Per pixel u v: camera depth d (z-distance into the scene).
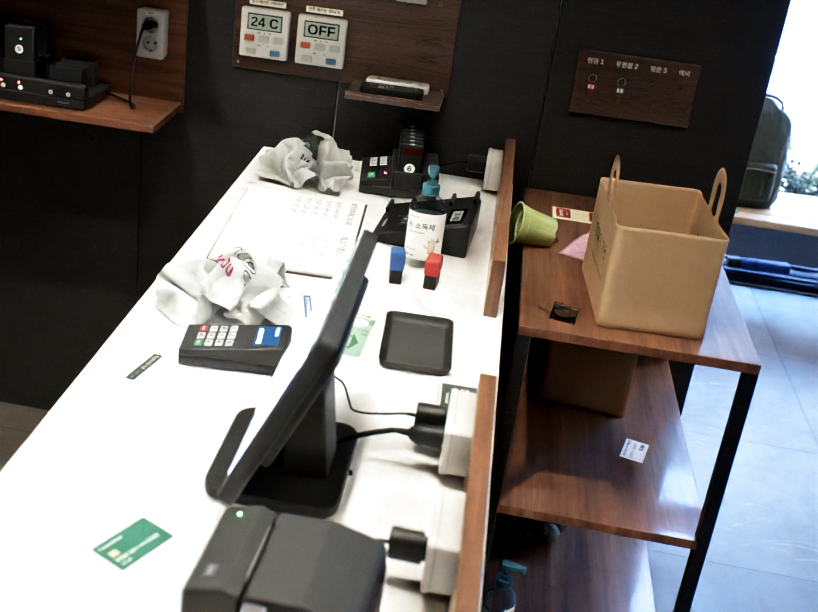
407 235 2.126
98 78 2.697
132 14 2.678
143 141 2.814
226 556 1.120
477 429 1.405
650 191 2.144
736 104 2.521
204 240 2.159
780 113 4.010
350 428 1.546
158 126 2.571
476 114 2.636
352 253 1.454
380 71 2.627
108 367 1.673
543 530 2.573
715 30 2.467
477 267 2.174
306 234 2.210
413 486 1.471
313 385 1.285
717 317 2.071
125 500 1.380
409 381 1.729
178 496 1.398
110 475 1.424
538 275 2.168
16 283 3.043
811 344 4.128
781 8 2.425
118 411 1.565
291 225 2.252
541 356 2.685
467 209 2.266
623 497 2.169
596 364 2.422
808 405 3.687
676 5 2.461
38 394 3.174
